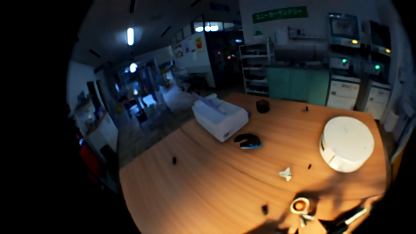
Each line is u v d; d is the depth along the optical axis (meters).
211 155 0.559
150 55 5.624
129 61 4.421
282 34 2.131
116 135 1.480
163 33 3.147
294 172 0.387
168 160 0.512
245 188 0.363
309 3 1.451
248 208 0.270
